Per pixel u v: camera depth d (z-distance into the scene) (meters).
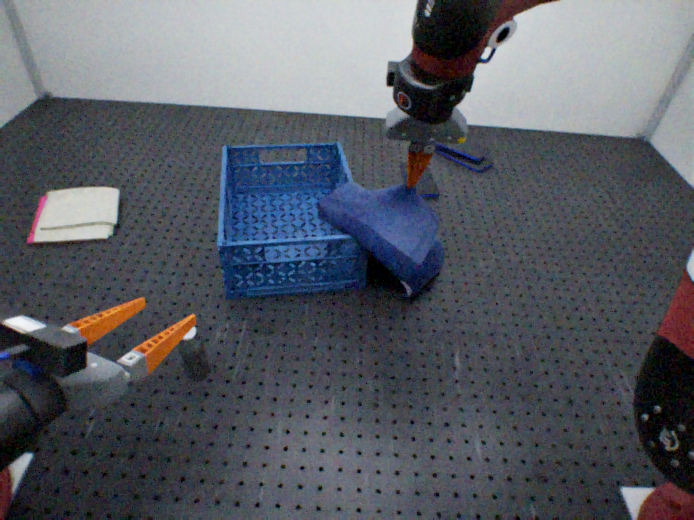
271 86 1.365
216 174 1.127
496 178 1.195
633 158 1.331
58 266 0.859
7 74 1.251
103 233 0.923
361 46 1.282
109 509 0.555
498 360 0.760
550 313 0.847
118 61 1.326
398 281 0.886
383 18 1.232
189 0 1.214
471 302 0.858
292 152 1.229
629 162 1.311
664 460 0.323
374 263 0.920
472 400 0.701
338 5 1.214
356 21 1.239
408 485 0.600
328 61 1.312
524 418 0.683
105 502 0.561
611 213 1.108
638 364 0.771
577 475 0.623
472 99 1.373
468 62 0.530
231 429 0.643
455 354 0.765
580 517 0.581
